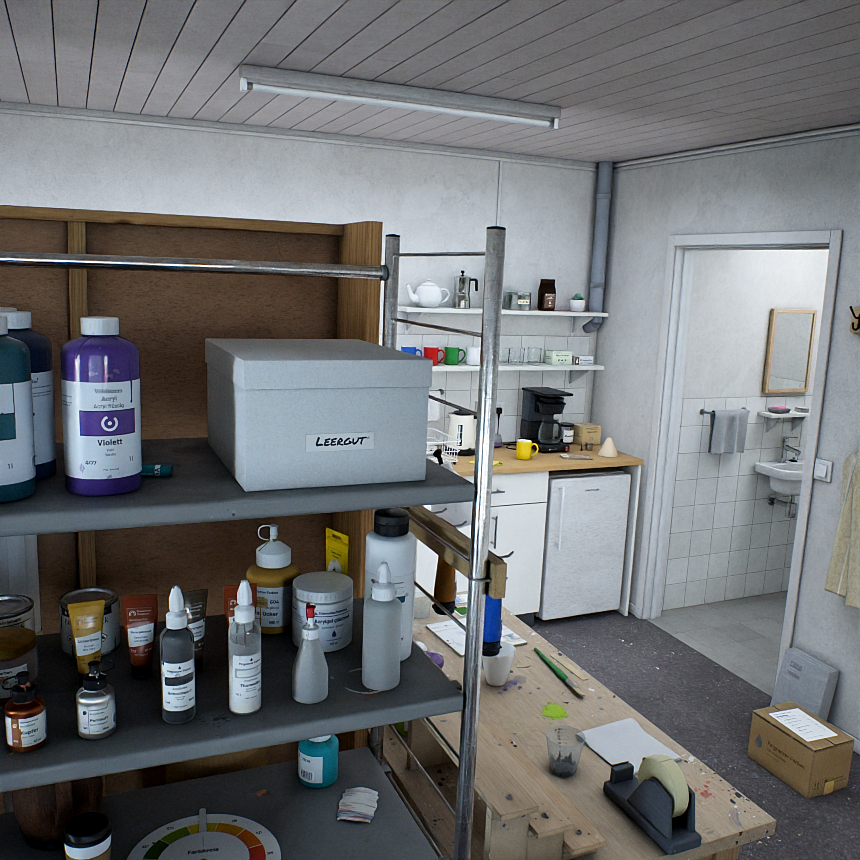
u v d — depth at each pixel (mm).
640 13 2049
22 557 1454
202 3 2109
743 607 4814
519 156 4509
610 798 1540
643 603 4581
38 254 1177
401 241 4329
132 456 981
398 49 2491
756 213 3731
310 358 1030
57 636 1278
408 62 2639
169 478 1062
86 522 913
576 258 4764
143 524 939
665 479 4458
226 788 1404
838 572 3269
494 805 1286
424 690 1165
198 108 3544
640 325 4529
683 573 4738
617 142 3982
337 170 4130
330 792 1407
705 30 2158
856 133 3221
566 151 4338
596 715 1841
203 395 1628
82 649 1114
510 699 1898
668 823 1390
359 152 4158
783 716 3192
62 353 946
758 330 4646
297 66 2747
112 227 1508
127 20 2276
